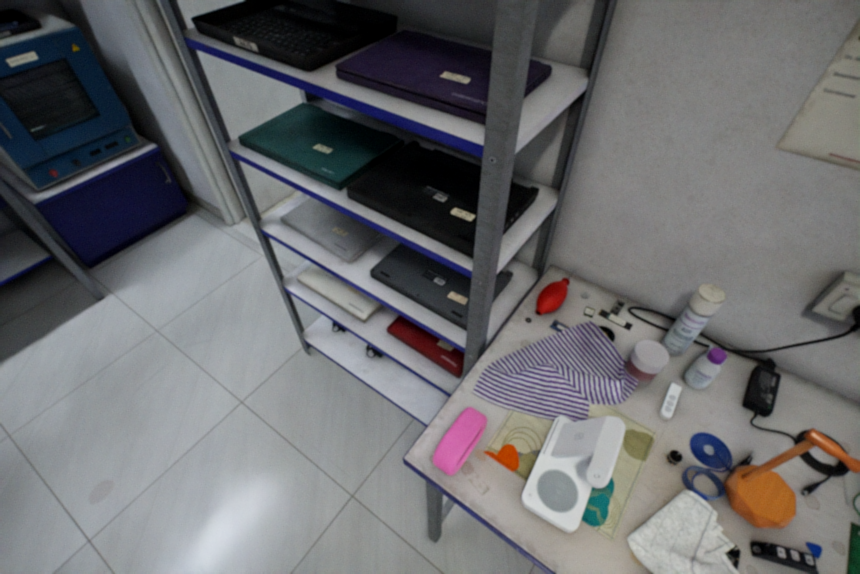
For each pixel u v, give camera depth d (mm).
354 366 1718
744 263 875
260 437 1655
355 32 918
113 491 1534
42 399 1770
